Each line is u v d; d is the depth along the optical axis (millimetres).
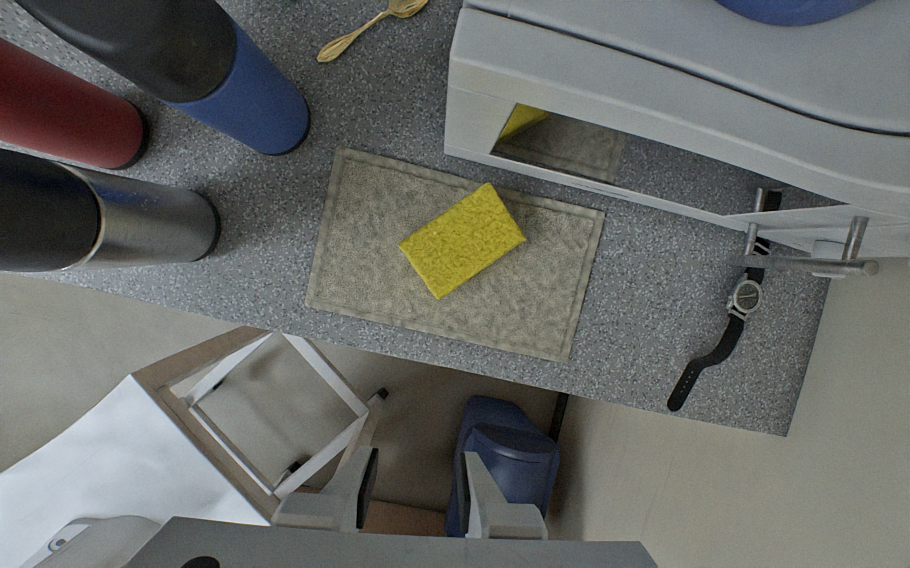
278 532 87
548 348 532
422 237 469
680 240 534
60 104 372
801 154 259
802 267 375
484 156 456
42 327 1358
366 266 509
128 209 333
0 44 354
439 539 91
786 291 550
